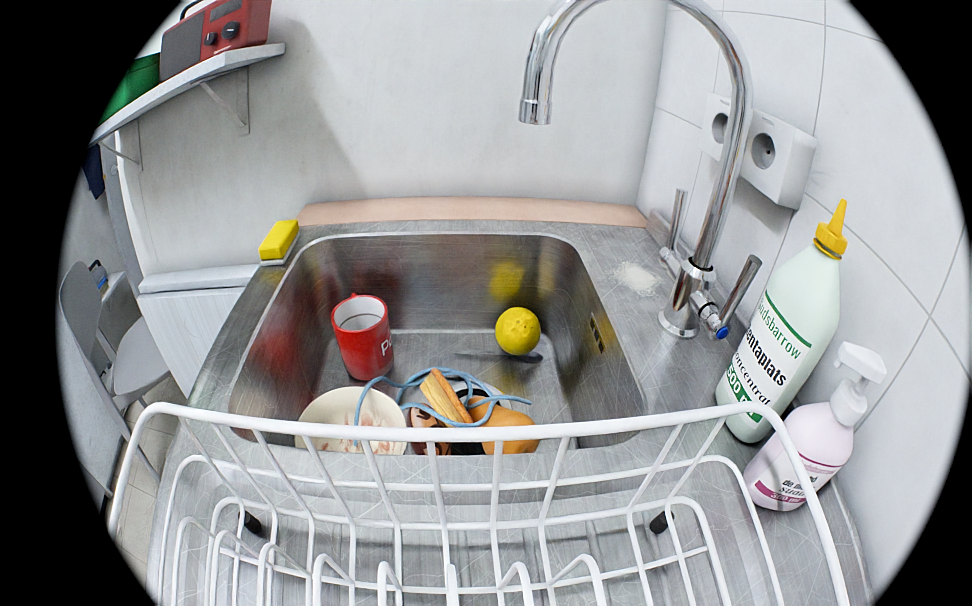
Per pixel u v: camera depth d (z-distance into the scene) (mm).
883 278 194
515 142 609
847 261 239
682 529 246
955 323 107
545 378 588
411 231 548
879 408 192
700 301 368
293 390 447
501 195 669
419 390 548
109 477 701
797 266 236
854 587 136
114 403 664
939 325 127
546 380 585
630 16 466
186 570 144
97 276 870
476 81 533
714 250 358
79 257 737
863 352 169
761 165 319
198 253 627
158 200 517
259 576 109
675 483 280
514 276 608
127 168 430
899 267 173
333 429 154
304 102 500
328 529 224
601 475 203
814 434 199
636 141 622
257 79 444
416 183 634
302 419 408
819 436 197
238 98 452
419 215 589
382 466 268
